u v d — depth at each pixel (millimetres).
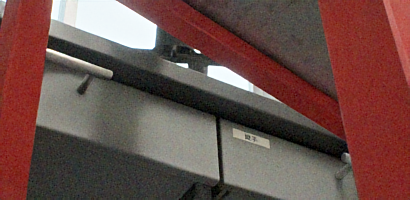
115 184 909
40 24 584
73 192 918
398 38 249
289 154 995
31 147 511
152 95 928
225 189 913
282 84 818
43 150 854
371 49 256
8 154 493
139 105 906
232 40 784
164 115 918
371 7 265
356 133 244
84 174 891
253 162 949
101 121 859
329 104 862
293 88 824
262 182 936
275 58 827
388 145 231
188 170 883
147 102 916
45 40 578
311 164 1006
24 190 487
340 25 274
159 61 927
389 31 253
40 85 549
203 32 755
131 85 924
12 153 496
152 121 901
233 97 958
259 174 942
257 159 957
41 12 593
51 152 857
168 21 742
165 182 911
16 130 509
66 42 866
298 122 997
